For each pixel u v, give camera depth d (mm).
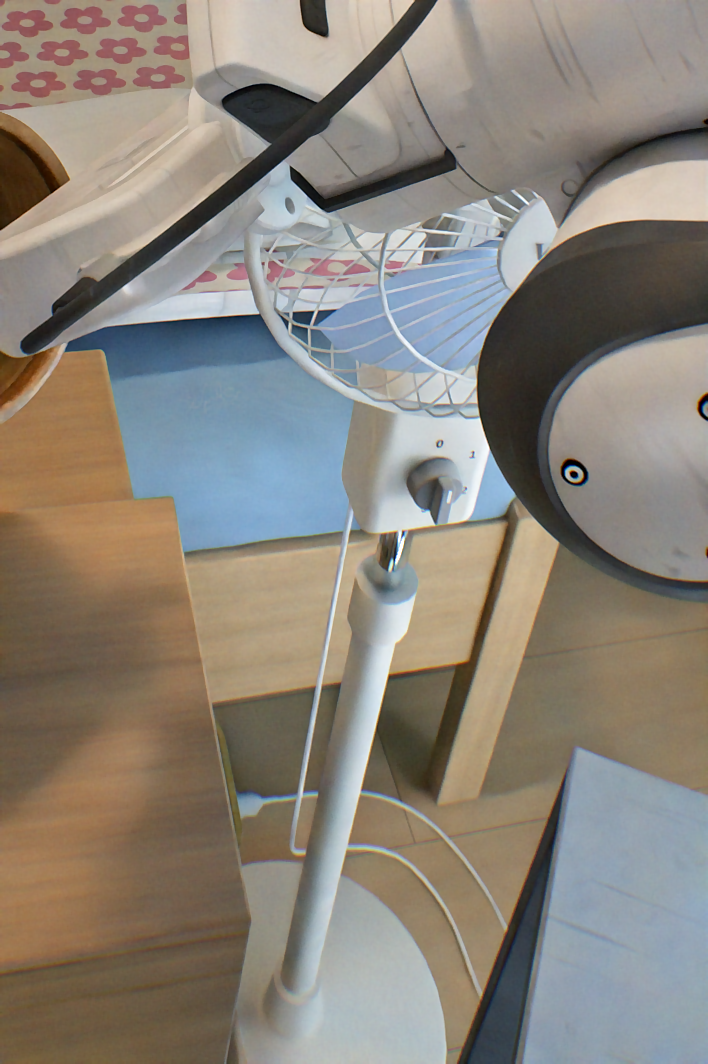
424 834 1436
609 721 1573
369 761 1500
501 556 1264
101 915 483
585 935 622
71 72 1562
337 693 1568
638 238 322
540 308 328
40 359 504
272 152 319
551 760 1524
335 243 1225
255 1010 1234
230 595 1200
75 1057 515
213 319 1297
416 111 398
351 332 1294
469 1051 821
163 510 642
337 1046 1221
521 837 1444
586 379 314
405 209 425
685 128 392
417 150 404
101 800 519
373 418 812
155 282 397
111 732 543
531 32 379
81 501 832
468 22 391
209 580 1182
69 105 1303
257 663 1265
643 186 363
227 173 415
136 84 1553
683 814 677
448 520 861
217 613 1209
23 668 563
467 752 1418
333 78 394
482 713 1384
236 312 1207
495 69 389
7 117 484
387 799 1461
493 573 1277
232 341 1269
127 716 550
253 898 1337
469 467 837
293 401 1205
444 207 428
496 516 1243
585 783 685
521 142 400
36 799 517
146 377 1220
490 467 1206
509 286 642
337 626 1263
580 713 1578
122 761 533
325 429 1187
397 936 1326
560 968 608
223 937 490
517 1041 614
